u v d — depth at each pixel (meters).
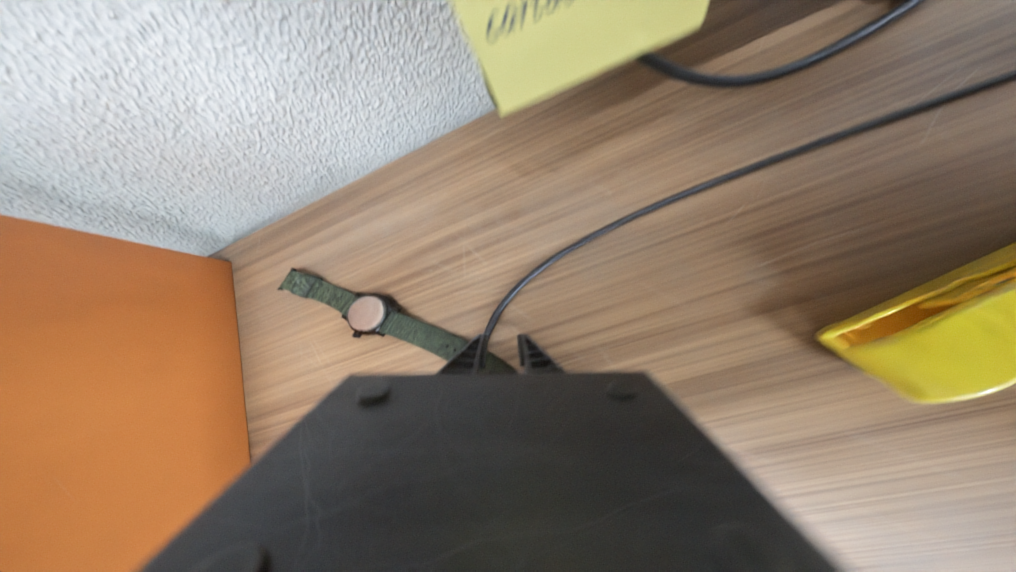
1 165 0.195
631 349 0.147
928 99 0.138
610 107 0.194
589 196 0.180
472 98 0.242
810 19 0.168
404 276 0.208
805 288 0.132
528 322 0.169
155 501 0.160
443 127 0.260
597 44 0.064
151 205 0.254
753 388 0.127
